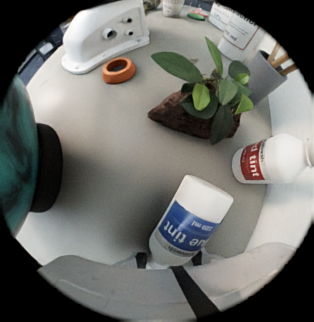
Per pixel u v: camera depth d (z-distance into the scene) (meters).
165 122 0.141
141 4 0.098
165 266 0.101
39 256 0.105
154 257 0.094
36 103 0.151
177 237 0.082
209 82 0.102
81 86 0.158
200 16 0.230
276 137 0.078
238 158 0.134
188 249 0.080
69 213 0.128
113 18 0.102
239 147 0.154
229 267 0.053
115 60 0.151
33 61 1.278
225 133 0.113
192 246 0.080
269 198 0.144
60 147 0.139
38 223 0.119
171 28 0.200
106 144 0.145
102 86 0.158
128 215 0.134
